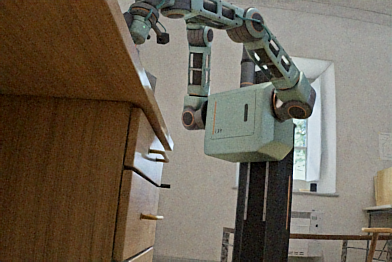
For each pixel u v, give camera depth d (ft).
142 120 2.293
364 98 11.523
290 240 10.139
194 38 4.570
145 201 2.667
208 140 4.407
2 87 2.132
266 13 12.407
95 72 1.777
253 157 4.226
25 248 2.009
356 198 10.705
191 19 2.884
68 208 2.068
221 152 4.213
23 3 1.147
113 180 2.105
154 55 12.087
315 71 12.728
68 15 1.229
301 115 3.758
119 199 2.089
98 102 2.229
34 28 1.335
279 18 12.345
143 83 1.925
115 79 1.855
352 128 11.275
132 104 2.271
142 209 2.561
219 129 4.318
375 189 10.648
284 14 12.385
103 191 2.089
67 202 2.077
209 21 2.921
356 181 10.840
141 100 2.172
